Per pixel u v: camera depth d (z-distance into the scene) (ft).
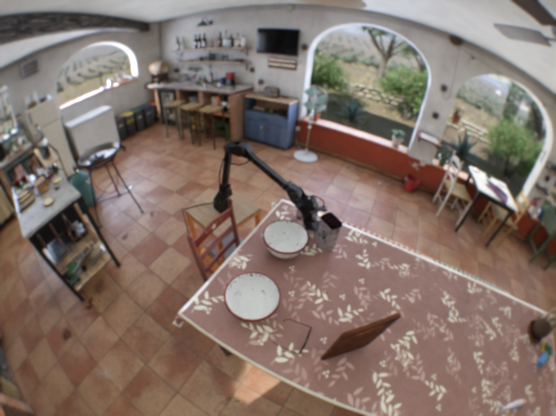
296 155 12.024
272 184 10.022
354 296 3.573
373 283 3.769
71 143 9.801
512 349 2.453
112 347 4.400
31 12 1.595
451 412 1.944
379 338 3.017
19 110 6.184
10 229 6.437
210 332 2.963
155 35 12.017
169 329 5.116
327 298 3.536
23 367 2.851
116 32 9.363
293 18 8.676
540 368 1.887
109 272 6.057
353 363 2.741
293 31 8.900
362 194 9.982
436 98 7.916
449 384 2.304
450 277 3.843
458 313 3.239
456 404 2.022
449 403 2.067
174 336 5.003
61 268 4.310
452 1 2.730
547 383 1.539
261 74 11.403
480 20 2.897
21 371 2.720
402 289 3.676
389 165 11.033
